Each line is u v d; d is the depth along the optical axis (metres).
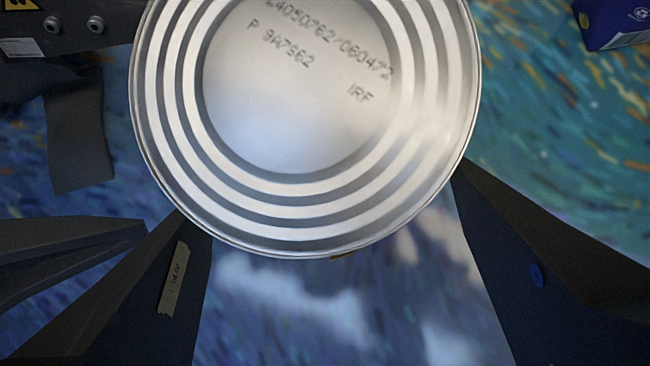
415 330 0.232
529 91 0.237
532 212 0.080
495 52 0.243
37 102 0.289
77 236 0.094
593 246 0.068
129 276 0.083
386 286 0.237
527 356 0.082
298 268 0.246
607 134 0.228
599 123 0.229
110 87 0.280
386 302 0.236
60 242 0.092
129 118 0.275
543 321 0.072
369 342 0.235
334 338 0.238
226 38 0.087
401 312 0.234
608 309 0.054
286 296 0.245
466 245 0.233
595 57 0.234
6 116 0.293
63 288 0.268
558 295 0.065
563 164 0.230
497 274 0.089
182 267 0.097
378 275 0.238
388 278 0.237
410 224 0.239
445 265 0.233
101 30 0.145
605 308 0.055
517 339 0.085
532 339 0.078
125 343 0.076
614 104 0.229
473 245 0.100
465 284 0.230
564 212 0.227
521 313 0.081
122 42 0.153
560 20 0.239
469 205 0.097
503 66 0.241
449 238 0.235
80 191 0.275
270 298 0.246
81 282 0.267
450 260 0.233
